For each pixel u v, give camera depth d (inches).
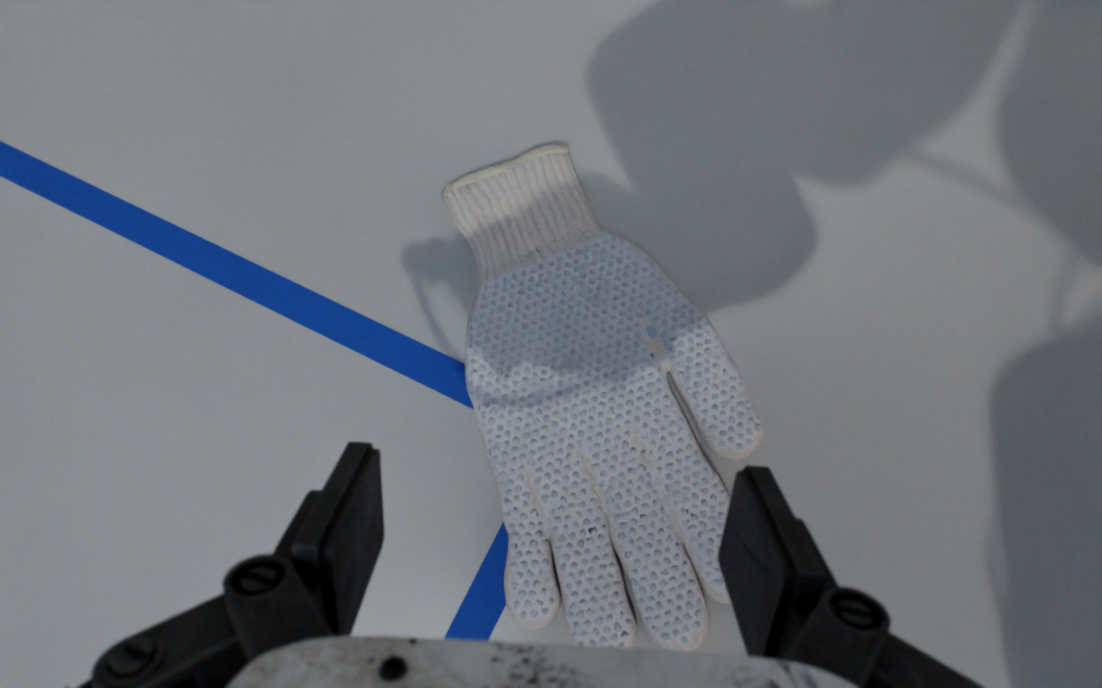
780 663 3.86
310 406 12.30
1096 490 11.37
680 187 13.14
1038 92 13.38
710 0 14.25
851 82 13.60
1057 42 13.66
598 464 11.39
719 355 11.76
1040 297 12.29
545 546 11.18
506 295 12.18
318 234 13.19
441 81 13.98
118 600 11.55
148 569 11.66
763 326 12.35
